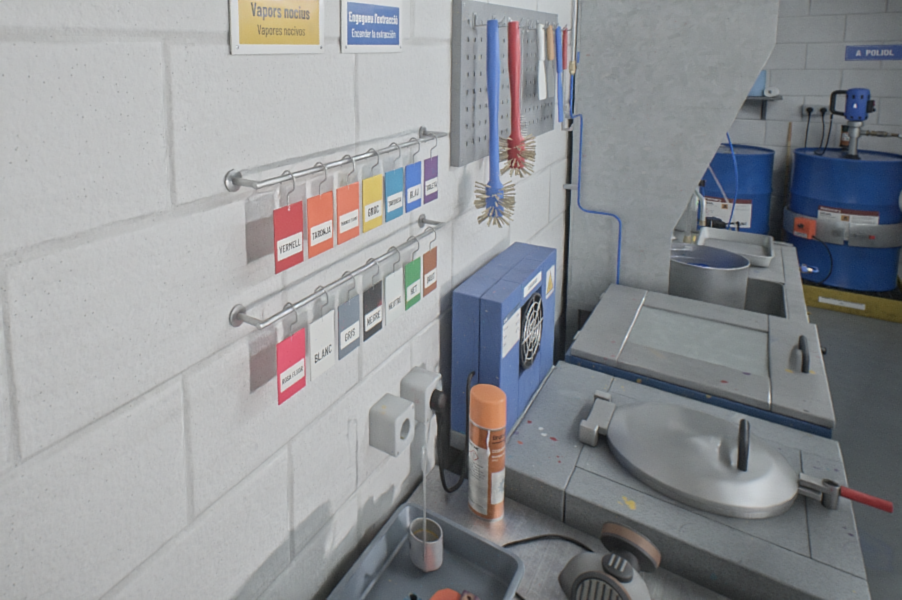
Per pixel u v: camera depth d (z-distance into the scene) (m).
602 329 1.652
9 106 0.511
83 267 0.578
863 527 2.146
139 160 0.624
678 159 1.850
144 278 0.638
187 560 0.714
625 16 1.902
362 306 1.011
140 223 0.633
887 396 2.942
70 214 0.563
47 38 0.538
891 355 3.329
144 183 0.630
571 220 2.071
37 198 0.536
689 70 1.808
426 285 1.097
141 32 0.619
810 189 4.004
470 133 1.292
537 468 1.153
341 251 0.948
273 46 0.777
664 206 1.887
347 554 1.019
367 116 0.987
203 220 0.702
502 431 1.072
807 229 3.968
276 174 0.806
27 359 0.537
